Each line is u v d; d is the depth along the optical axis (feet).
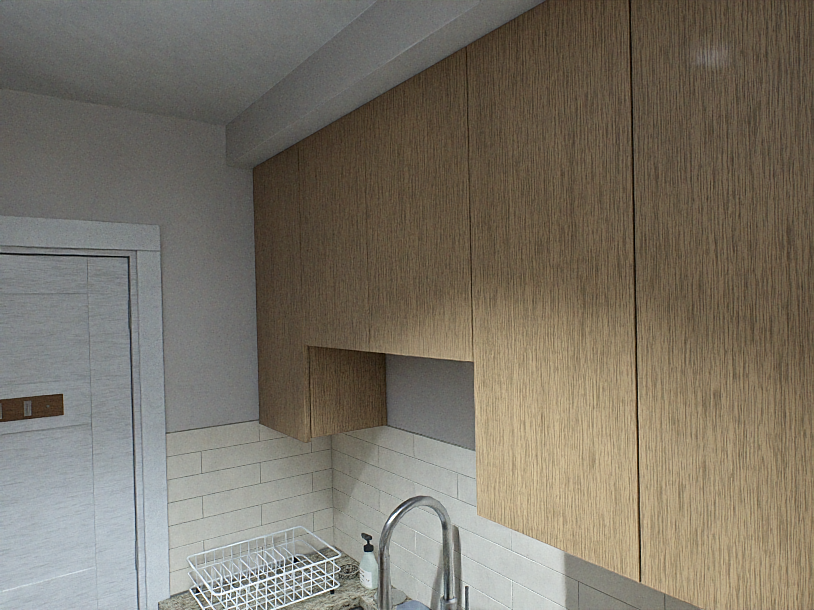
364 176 4.622
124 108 5.871
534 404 3.213
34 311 5.494
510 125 3.307
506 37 3.315
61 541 5.618
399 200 4.232
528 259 3.222
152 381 5.972
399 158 4.218
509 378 3.366
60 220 5.477
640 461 2.689
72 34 4.283
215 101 5.734
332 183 5.061
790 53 2.142
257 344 6.625
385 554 4.662
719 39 2.349
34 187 5.414
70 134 5.591
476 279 3.575
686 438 2.506
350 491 6.902
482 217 3.517
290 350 5.881
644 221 2.641
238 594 5.947
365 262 4.643
